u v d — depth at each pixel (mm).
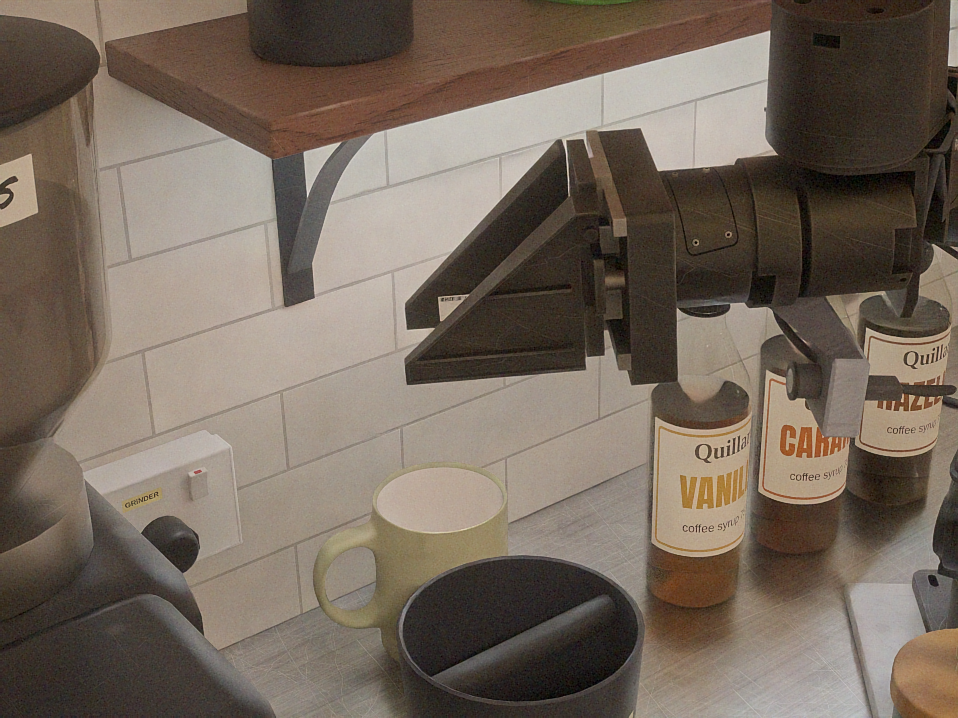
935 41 601
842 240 615
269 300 1095
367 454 1201
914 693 925
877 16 570
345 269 1125
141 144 992
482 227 666
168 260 1034
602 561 1272
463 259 668
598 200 600
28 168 621
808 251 620
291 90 851
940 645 964
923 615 1168
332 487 1191
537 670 1093
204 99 860
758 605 1214
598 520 1326
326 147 1078
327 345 1140
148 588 745
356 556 1231
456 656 1073
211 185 1034
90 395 1035
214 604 1162
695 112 1285
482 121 1153
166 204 1019
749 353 1439
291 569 1195
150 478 1042
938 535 1067
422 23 965
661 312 601
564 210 602
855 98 581
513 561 1060
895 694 938
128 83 937
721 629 1188
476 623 1072
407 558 1111
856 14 573
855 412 661
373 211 1122
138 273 1024
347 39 881
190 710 658
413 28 923
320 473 1179
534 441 1307
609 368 1331
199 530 1082
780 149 610
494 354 630
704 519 1168
